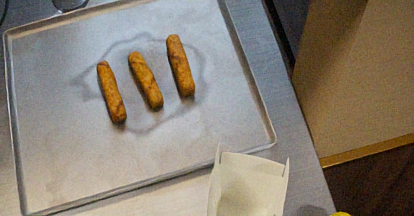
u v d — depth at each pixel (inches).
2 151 31.18
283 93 34.01
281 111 33.35
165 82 33.86
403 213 49.74
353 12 24.18
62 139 31.59
